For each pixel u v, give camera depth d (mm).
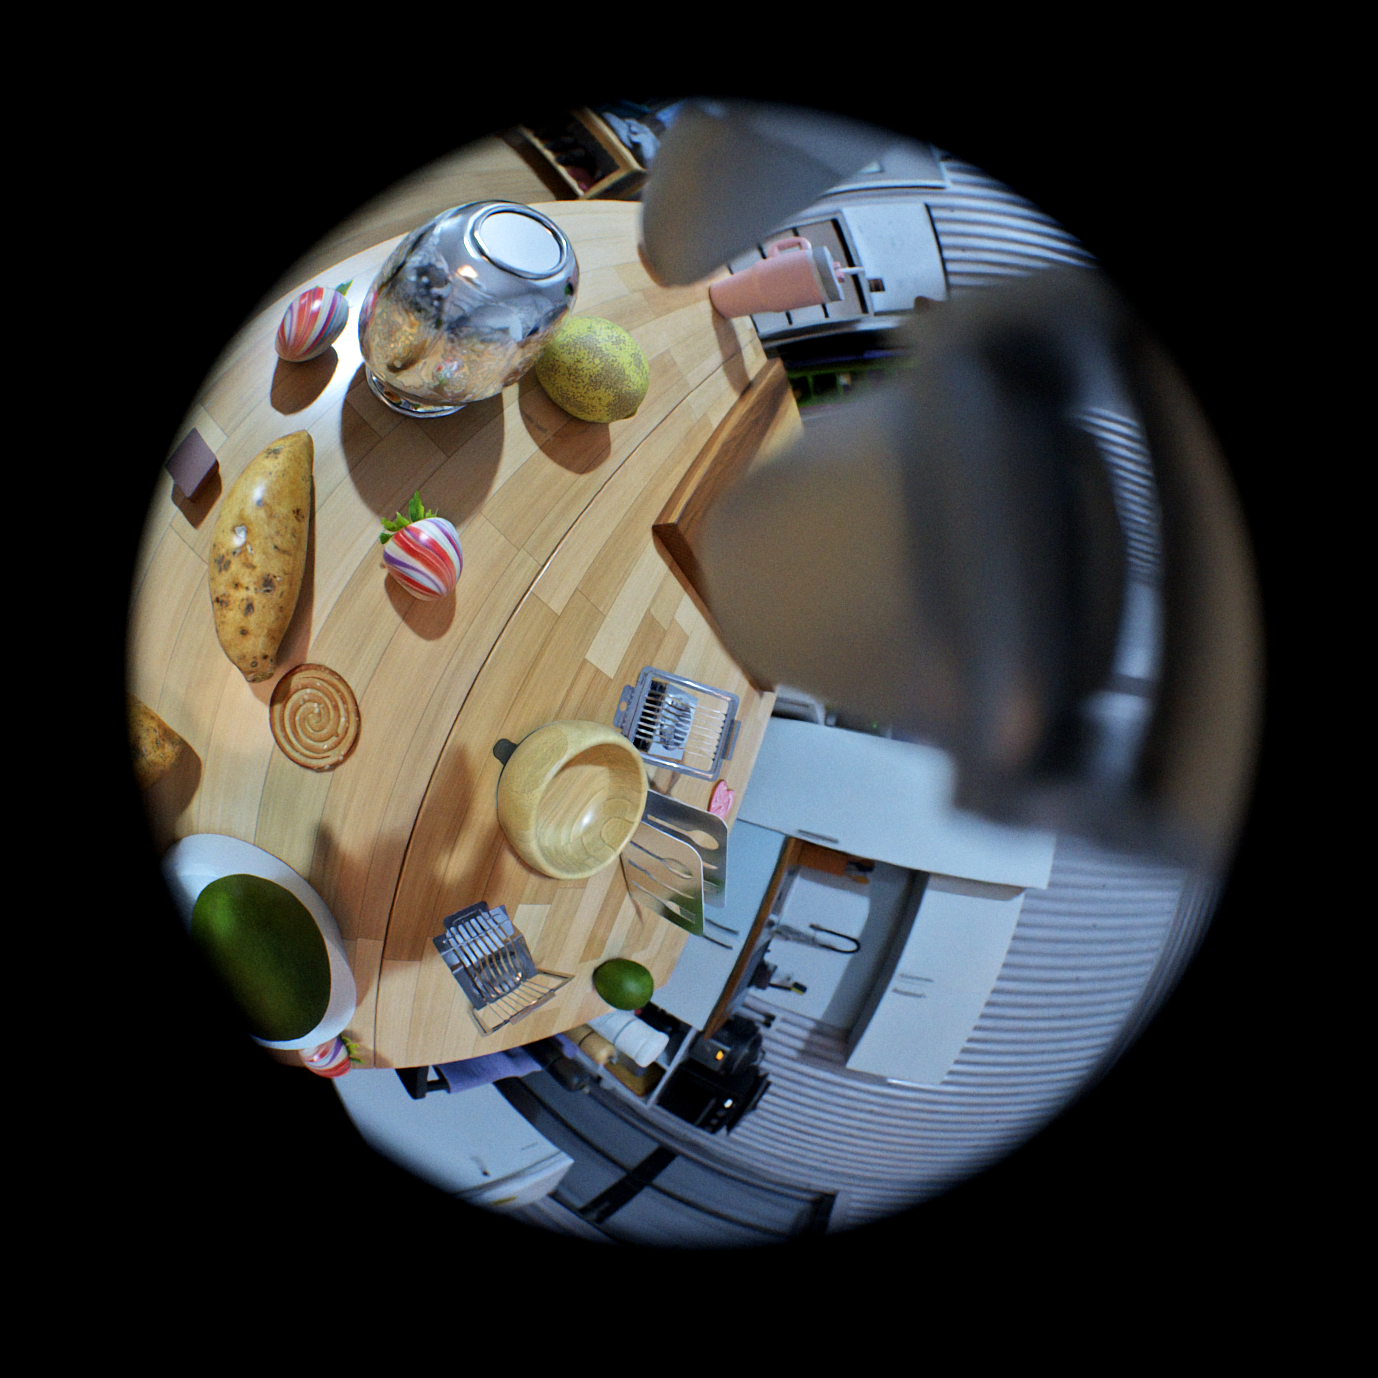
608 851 255
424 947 149
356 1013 80
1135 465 615
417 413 116
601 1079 1040
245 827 58
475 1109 371
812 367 1207
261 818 69
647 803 342
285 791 86
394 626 143
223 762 52
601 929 322
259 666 63
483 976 174
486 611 193
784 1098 883
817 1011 1148
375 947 115
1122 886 612
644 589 321
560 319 93
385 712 143
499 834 215
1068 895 822
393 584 138
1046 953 734
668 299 250
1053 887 906
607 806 286
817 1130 667
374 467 110
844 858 1371
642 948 401
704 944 1190
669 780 404
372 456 106
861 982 1151
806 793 1355
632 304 216
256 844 62
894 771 1231
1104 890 690
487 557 187
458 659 181
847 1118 668
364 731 131
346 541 109
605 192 497
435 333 62
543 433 196
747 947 1101
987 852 897
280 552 62
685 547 324
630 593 306
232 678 60
